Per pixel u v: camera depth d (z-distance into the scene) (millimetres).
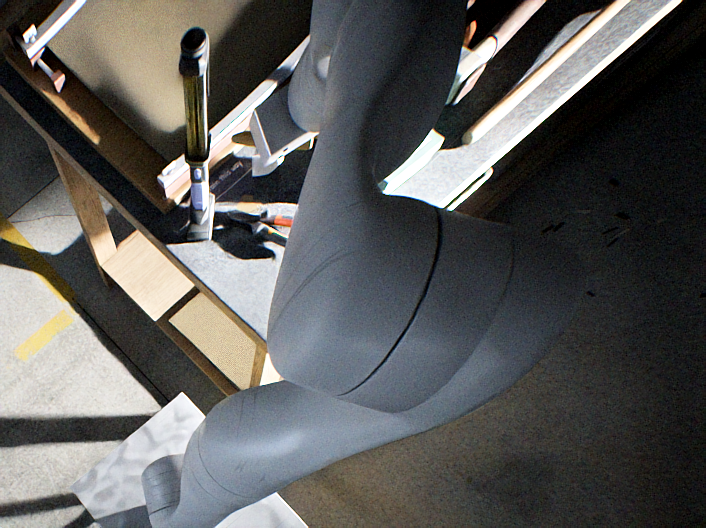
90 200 1615
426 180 1009
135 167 1096
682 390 1664
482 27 1066
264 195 1055
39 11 2265
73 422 1921
